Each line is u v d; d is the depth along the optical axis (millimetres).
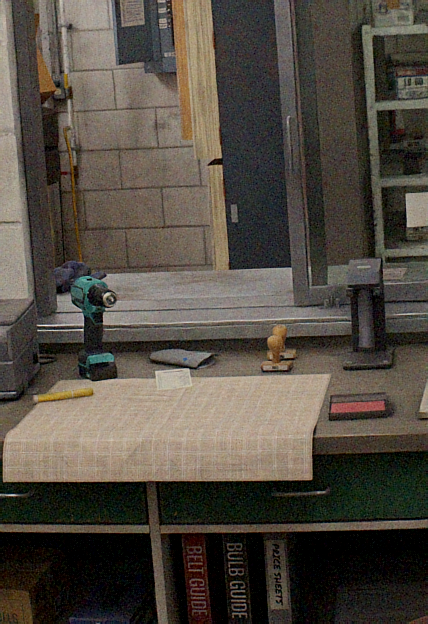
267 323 3441
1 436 2925
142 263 8040
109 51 7995
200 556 2960
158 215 8012
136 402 3102
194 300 3676
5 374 3155
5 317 3205
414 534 3430
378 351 3327
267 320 3441
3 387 3157
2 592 3053
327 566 3396
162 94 7970
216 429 2873
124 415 3016
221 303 3626
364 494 2829
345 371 3233
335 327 3418
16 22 3578
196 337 3464
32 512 2924
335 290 3520
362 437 2802
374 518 2829
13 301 3358
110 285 3903
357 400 2964
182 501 2879
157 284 3881
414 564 3366
